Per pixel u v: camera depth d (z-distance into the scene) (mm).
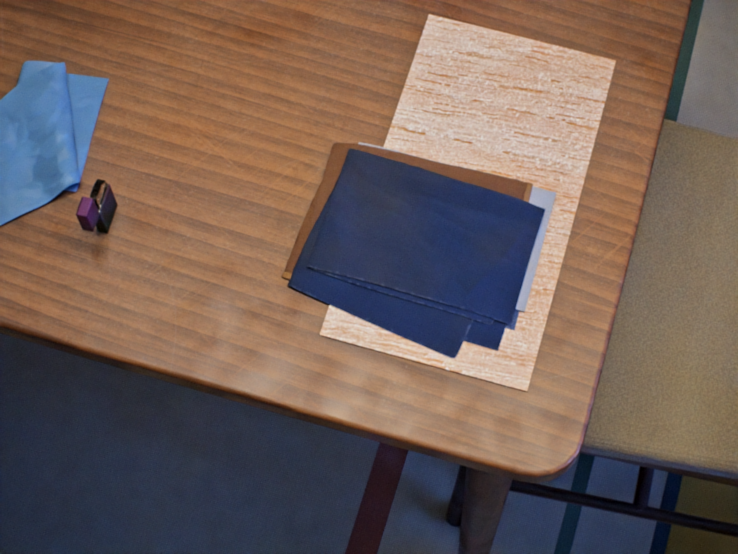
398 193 1174
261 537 1828
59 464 1868
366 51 1250
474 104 1225
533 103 1225
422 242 1157
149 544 1824
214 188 1196
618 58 1247
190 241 1176
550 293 1153
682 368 1430
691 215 1499
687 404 1414
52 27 1263
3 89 1237
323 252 1154
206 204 1189
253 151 1210
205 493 1852
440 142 1210
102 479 1860
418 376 1127
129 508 1844
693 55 2123
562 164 1201
